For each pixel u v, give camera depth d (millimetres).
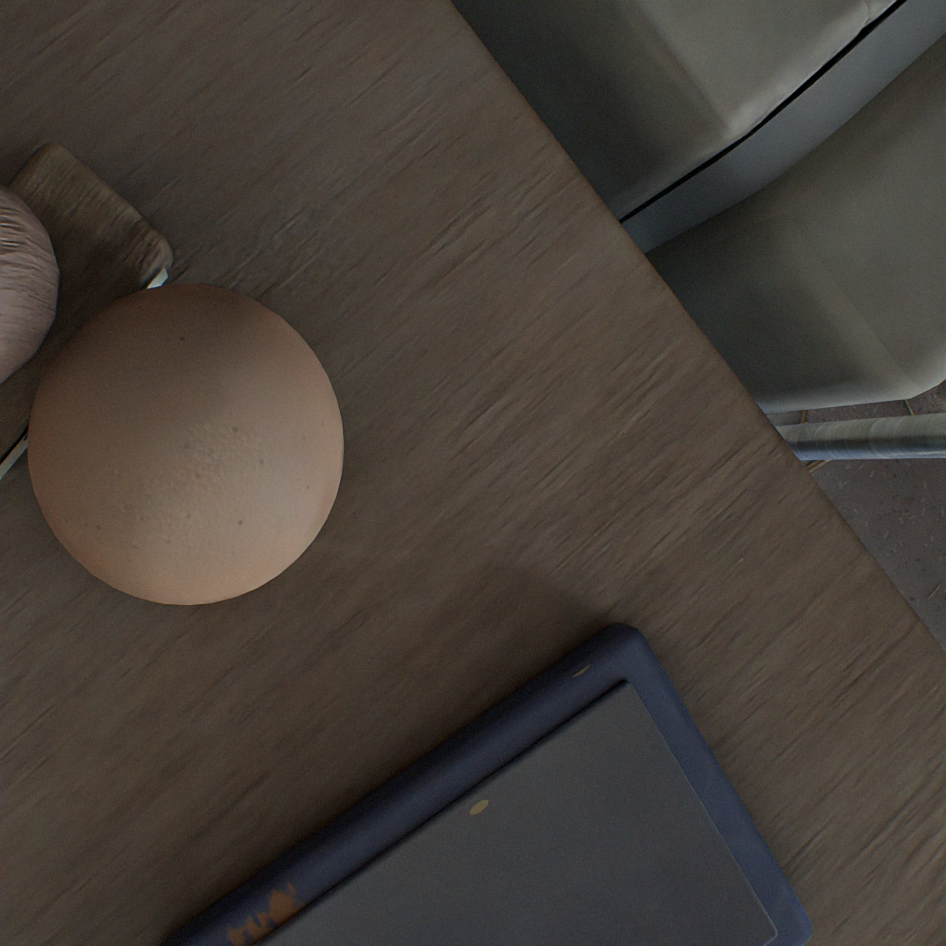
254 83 219
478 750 214
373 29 223
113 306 171
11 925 213
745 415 234
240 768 219
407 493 224
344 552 222
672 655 232
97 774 215
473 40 226
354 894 208
